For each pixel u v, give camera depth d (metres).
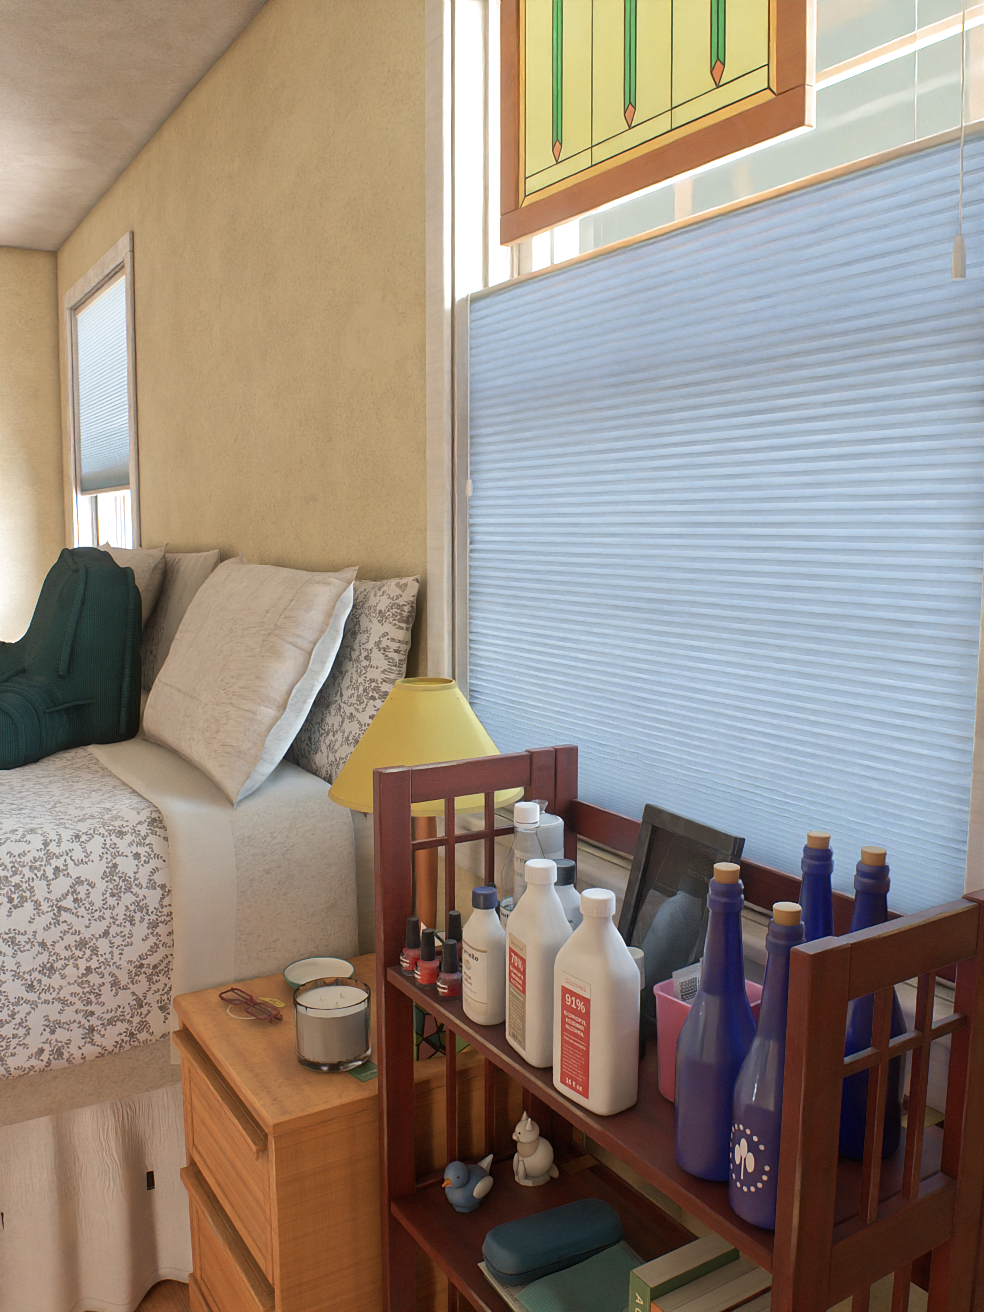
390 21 1.890
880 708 1.126
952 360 1.022
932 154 1.021
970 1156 0.846
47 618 2.293
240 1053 1.431
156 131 3.174
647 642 1.437
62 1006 1.544
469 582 1.830
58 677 2.152
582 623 1.558
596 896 0.962
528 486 1.656
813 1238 0.750
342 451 2.169
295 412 2.366
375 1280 1.373
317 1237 1.321
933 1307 0.867
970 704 1.027
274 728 1.777
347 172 2.074
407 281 1.894
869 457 1.112
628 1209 1.309
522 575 1.680
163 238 3.166
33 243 4.415
